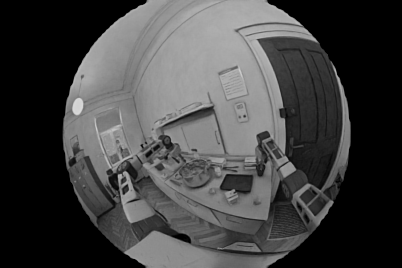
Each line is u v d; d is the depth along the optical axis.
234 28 0.374
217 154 1.091
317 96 0.257
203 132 1.081
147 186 2.092
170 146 0.540
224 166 0.934
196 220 0.966
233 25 0.378
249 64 0.547
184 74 0.937
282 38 0.213
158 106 1.498
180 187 0.770
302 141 0.491
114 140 1.924
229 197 0.468
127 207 0.104
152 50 1.008
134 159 0.320
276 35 0.225
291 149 0.572
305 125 0.435
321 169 0.309
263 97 0.605
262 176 0.588
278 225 0.405
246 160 0.777
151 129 2.068
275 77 0.464
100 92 0.928
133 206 0.120
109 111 1.613
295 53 0.228
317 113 0.313
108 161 1.574
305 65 0.223
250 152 0.848
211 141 1.063
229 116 0.847
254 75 0.570
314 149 0.392
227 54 0.598
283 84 0.456
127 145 2.359
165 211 1.186
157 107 1.531
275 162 0.285
